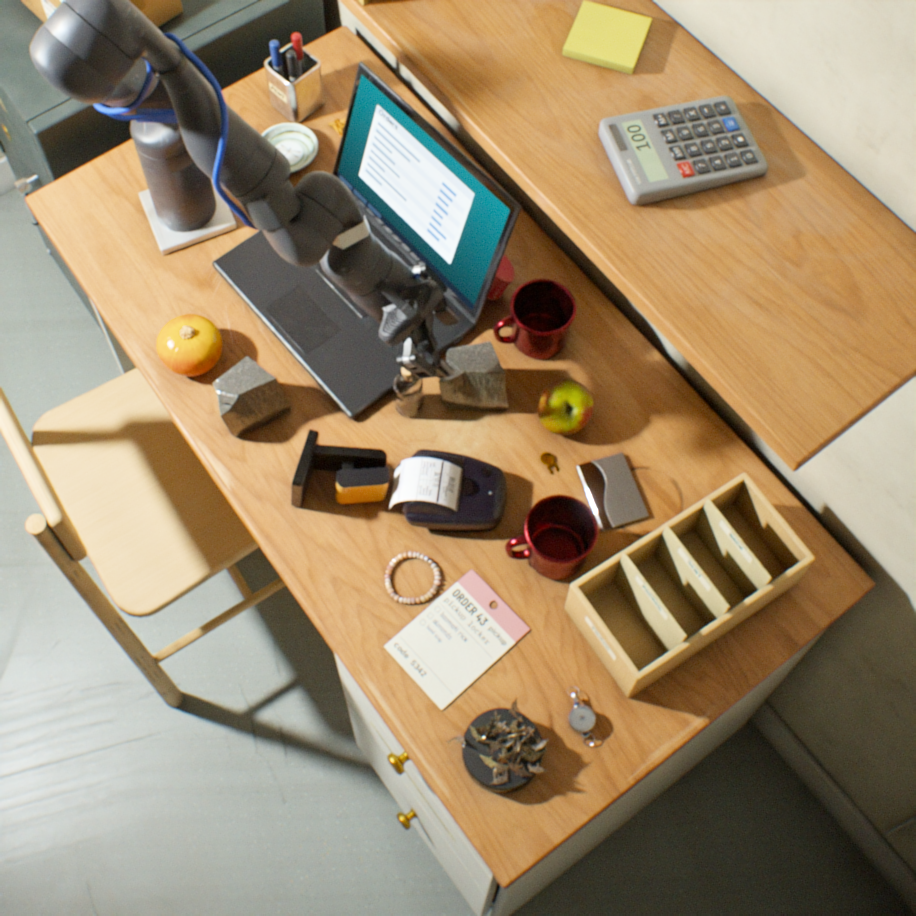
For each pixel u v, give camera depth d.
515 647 1.531
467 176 1.654
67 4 1.188
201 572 1.881
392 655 1.525
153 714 2.217
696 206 1.209
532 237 1.856
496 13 1.350
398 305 1.459
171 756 2.177
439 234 1.742
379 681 1.511
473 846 1.419
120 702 2.229
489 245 1.671
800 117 1.252
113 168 1.938
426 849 2.089
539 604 1.559
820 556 1.585
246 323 1.785
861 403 1.093
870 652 1.707
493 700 1.496
